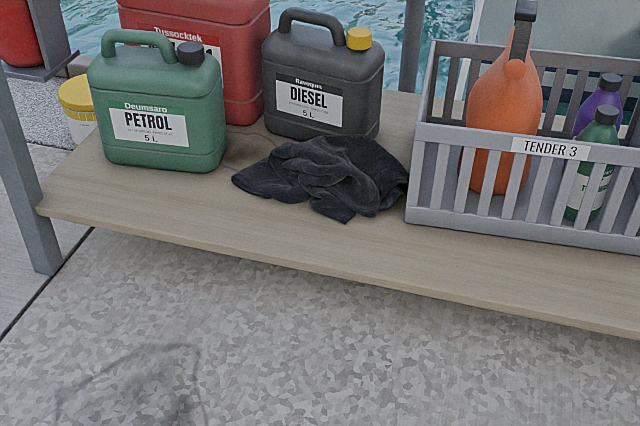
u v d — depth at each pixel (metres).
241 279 1.280
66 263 1.307
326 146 1.264
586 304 1.025
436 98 1.487
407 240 1.130
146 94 1.166
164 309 1.220
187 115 1.176
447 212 1.127
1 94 1.054
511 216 1.107
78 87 1.563
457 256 1.102
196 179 1.251
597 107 1.063
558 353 1.156
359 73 1.195
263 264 1.312
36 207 1.186
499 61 1.110
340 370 1.123
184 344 1.160
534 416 1.060
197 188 1.231
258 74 1.344
